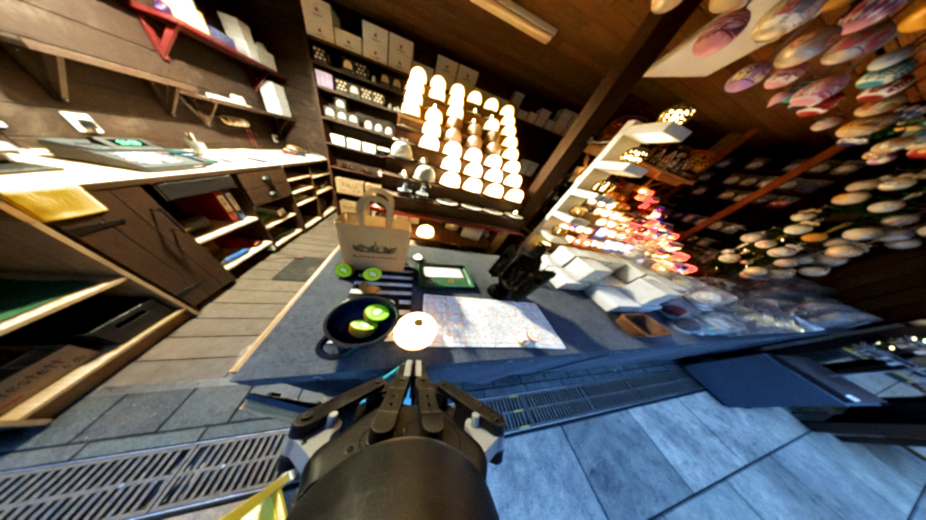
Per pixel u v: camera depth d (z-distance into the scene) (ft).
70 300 1.959
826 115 3.741
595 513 2.386
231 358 2.862
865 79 1.723
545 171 3.176
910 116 1.972
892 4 1.270
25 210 1.675
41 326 2.397
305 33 4.427
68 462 1.818
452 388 0.440
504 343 1.459
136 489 1.883
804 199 5.390
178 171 2.789
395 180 2.565
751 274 4.088
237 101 4.293
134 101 3.054
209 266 3.372
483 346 1.386
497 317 1.700
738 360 4.361
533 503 2.330
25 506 1.601
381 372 1.181
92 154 2.280
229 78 4.418
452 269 2.241
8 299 1.815
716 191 6.983
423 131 3.013
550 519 2.252
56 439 1.910
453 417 0.405
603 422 3.397
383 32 4.582
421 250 2.499
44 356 2.088
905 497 3.564
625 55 2.161
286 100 5.711
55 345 2.044
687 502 2.706
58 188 1.808
